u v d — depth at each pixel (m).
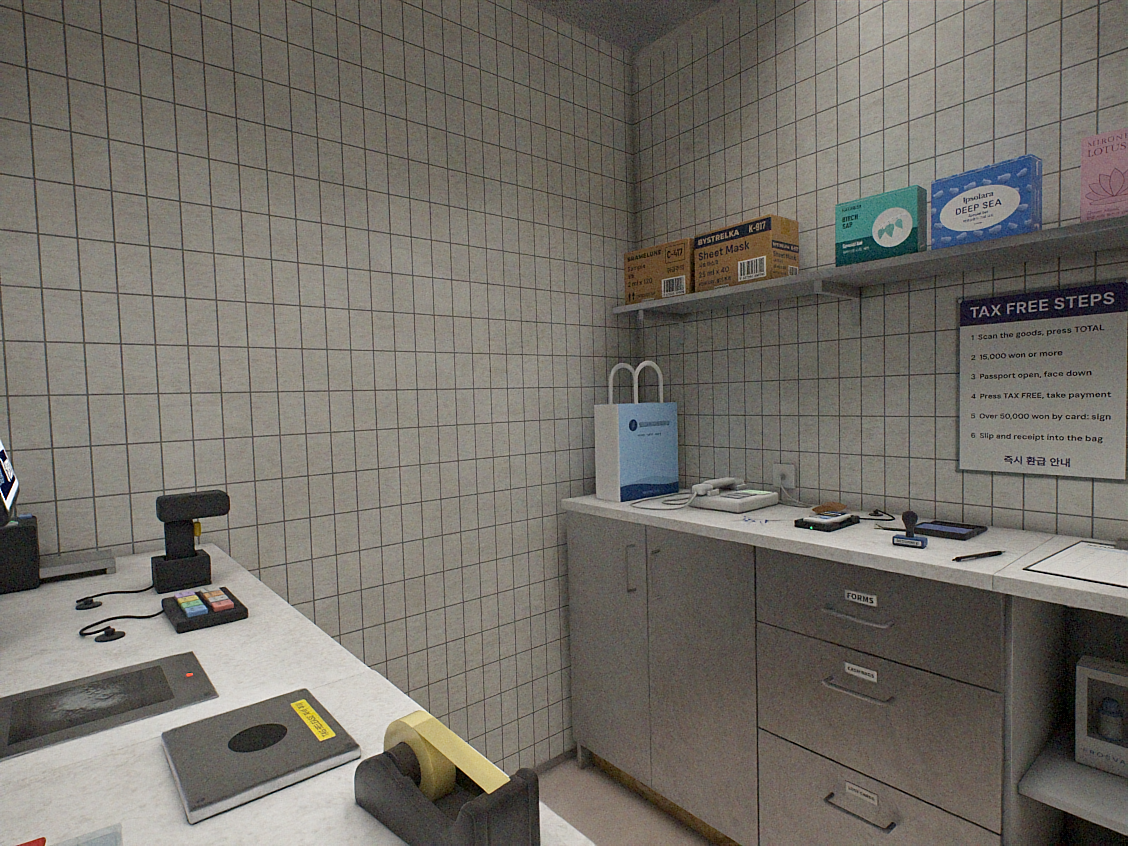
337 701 0.647
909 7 1.535
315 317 1.555
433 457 1.771
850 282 1.588
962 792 1.158
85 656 0.783
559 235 2.051
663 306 1.933
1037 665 1.208
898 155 1.572
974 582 1.107
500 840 0.396
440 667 1.798
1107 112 1.264
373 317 1.651
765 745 1.480
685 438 2.144
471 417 1.849
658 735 1.747
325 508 1.580
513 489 1.951
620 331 2.239
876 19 1.596
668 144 2.136
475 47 1.835
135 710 0.634
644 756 1.794
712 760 1.605
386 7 1.658
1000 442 1.432
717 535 1.532
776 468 1.868
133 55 1.307
